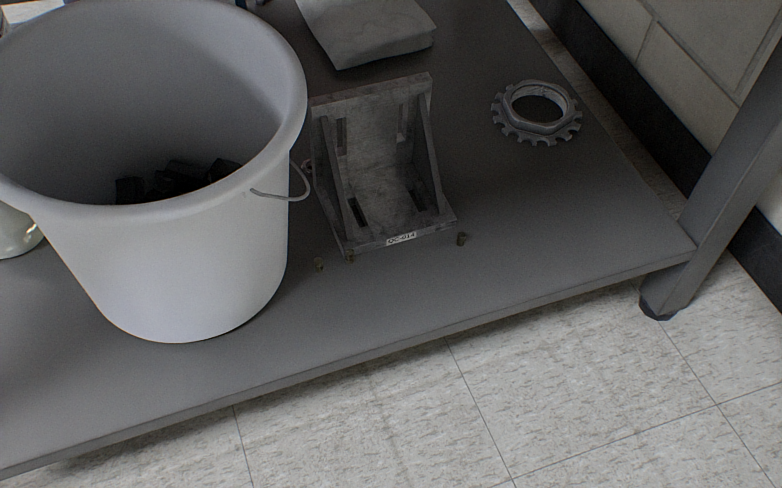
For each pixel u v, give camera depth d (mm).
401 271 908
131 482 926
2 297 864
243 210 680
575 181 1010
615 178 1016
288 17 1200
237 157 902
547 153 1040
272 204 728
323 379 1018
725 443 989
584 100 1383
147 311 759
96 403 791
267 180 688
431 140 921
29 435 768
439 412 996
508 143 1049
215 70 816
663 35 1201
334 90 1101
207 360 825
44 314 853
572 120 1073
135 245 653
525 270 917
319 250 922
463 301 885
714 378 1046
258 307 842
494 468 954
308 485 931
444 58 1156
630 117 1330
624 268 925
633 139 1326
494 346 1060
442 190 991
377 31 1138
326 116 876
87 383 804
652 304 1080
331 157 887
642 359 1058
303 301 876
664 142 1260
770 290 1122
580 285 909
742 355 1070
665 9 1183
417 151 961
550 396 1017
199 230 660
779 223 1077
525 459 963
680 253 943
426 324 864
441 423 987
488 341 1065
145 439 959
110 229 631
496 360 1047
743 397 1030
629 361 1056
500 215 969
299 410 990
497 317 895
